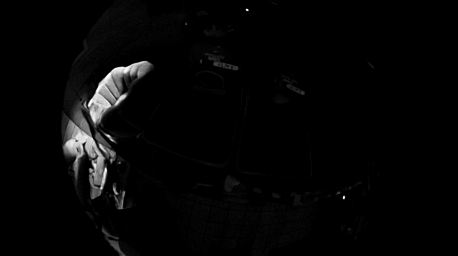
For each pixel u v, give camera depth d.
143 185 0.825
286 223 0.836
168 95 0.300
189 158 0.213
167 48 1.169
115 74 0.251
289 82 0.312
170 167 0.221
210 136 0.388
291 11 2.141
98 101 0.178
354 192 0.482
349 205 0.474
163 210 0.737
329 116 1.665
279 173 0.353
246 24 3.870
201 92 0.381
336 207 0.720
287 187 0.172
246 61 2.704
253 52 3.182
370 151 0.459
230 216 0.872
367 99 0.612
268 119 0.425
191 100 0.419
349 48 0.745
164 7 0.533
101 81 0.293
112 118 0.159
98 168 0.279
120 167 0.640
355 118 0.929
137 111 0.236
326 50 1.588
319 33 1.657
